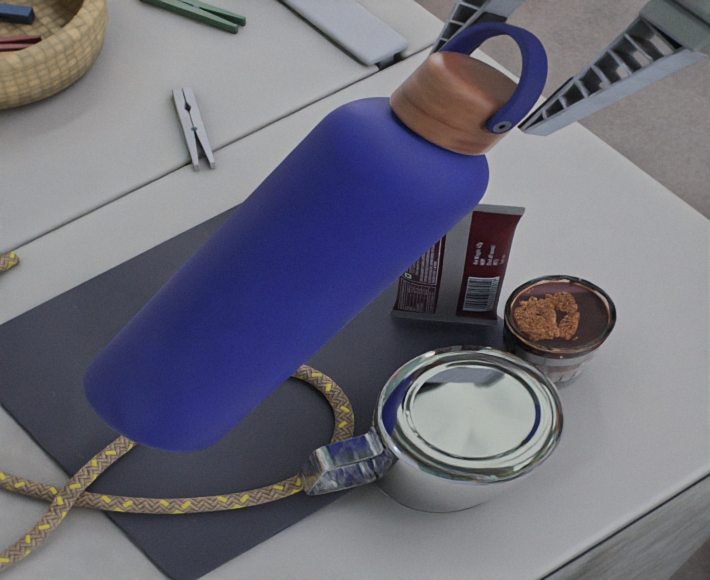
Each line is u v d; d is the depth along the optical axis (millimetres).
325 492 819
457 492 750
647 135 2076
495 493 767
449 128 579
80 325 888
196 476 836
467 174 595
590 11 2199
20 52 920
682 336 890
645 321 896
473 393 748
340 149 588
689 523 1067
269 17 1024
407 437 734
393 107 590
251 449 845
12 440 852
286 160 617
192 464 840
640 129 2081
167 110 980
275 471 838
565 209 939
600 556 906
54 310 893
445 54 588
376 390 865
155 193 944
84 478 818
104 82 992
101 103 983
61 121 975
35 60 921
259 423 854
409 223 596
